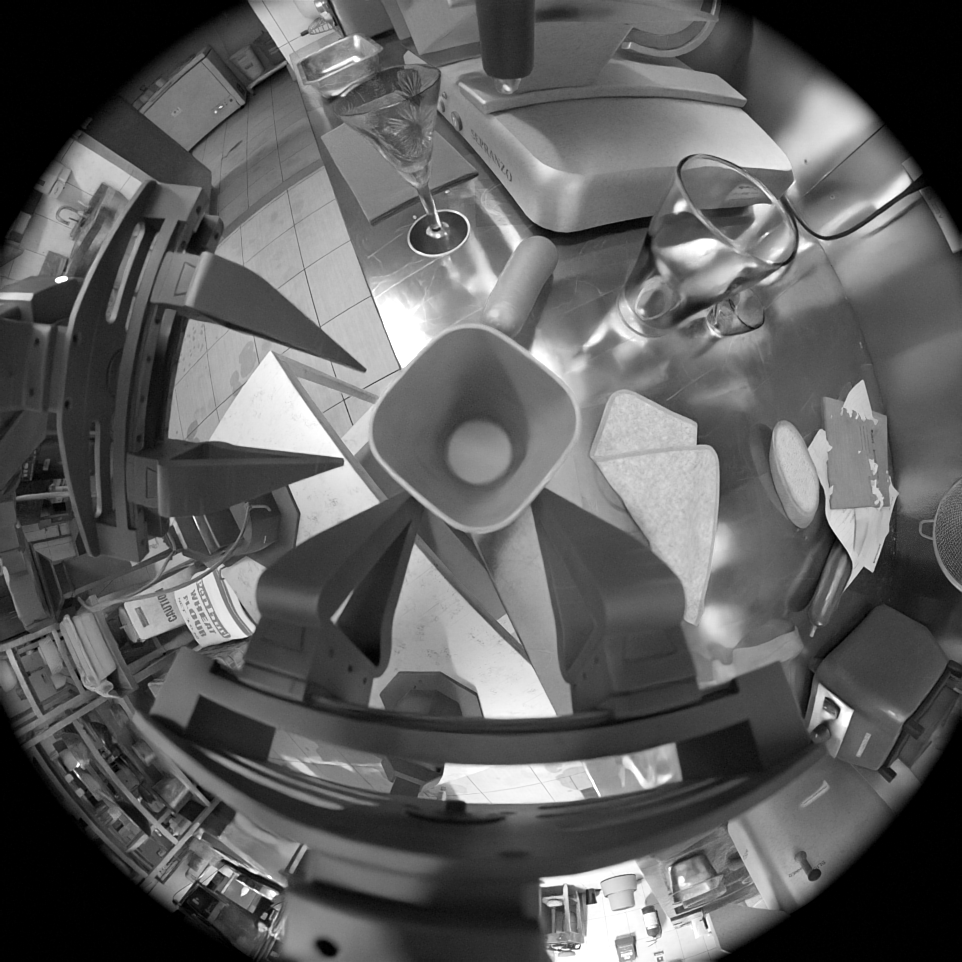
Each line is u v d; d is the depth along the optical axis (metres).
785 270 0.227
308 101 0.260
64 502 1.426
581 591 0.067
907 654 0.122
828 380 0.233
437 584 0.476
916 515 0.179
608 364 0.266
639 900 1.047
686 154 0.154
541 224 0.233
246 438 0.493
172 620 0.912
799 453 0.230
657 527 0.255
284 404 0.479
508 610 0.292
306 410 0.476
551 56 0.098
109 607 0.969
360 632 0.087
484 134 0.191
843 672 0.198
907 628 0.147
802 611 0.258
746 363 0.249
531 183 0.191
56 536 1.454
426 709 0.432
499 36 0.051
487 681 0.483
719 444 0.260
